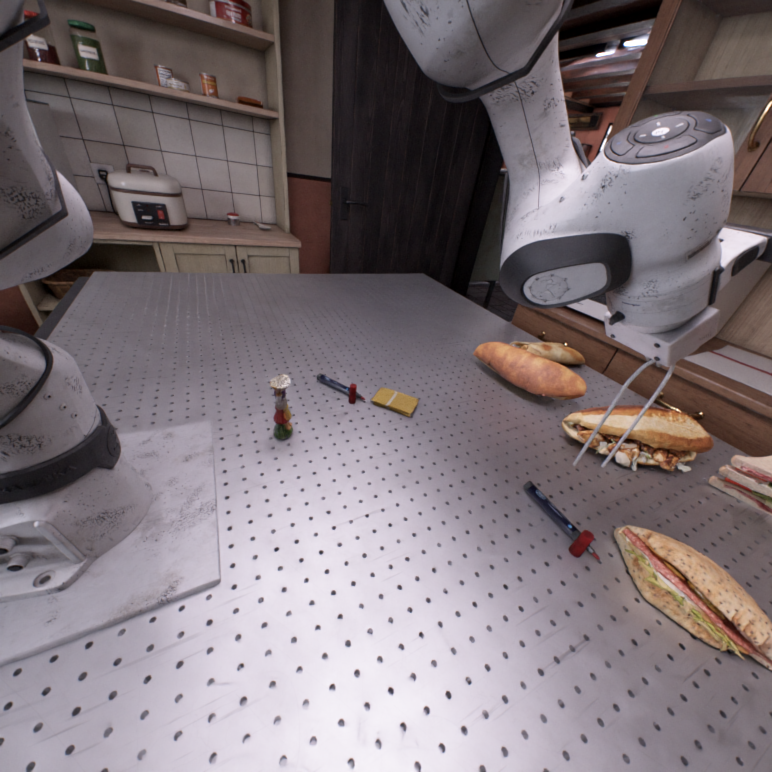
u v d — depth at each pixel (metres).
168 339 0.807
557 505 0.529
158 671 0.312
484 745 0.298
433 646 0.352
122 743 0.274
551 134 0.326
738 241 0.327
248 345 0.832
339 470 0.531
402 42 1.496
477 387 0.801
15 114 0.213
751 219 1.021
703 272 0.299
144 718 0.294
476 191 2.047
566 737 0.310
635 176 0.249
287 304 1.093
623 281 0.309
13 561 0.329
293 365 0.780
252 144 1.839
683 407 0.904
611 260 0.288
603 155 0.269
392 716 0.306
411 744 0.293
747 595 0.400
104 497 0.370
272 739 0.285
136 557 0.381
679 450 0.618
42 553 0.344
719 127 0.237
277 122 1.676
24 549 0.334
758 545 0.518
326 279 1.378
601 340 1.046
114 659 0.315
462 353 0.950
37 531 0.327
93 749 0.269
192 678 0.311
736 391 0.803
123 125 1.594
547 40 0.219
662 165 0.239
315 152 1.996
